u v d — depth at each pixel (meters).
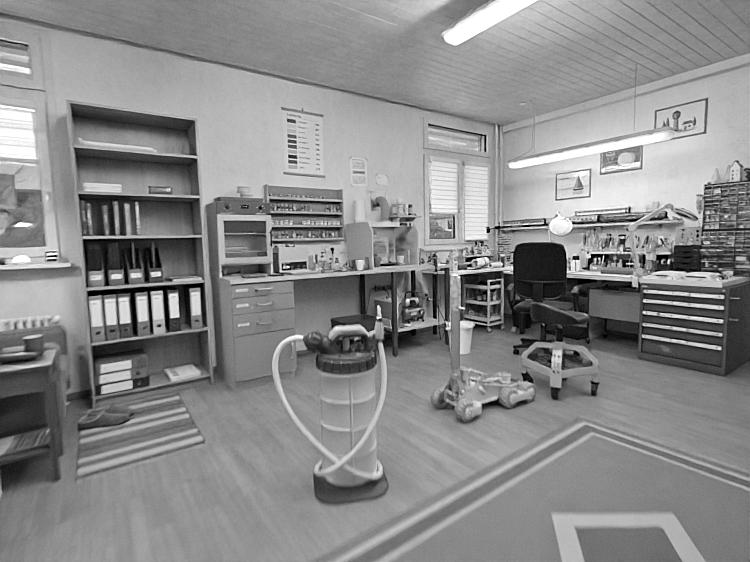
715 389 2.911
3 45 2.837
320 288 4.111
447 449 2.162
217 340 3.434
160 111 3.203
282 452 2.170
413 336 4.728
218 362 3.460
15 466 2.090
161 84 3.196
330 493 1.766
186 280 3.088
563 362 2.955
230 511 1.699
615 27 2.949
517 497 1.741
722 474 1.873
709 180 3.781
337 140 4.118
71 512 1.716
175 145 3.257
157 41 3.000
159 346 3.281
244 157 3.598
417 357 3.876
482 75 3.760
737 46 3.291
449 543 1.486
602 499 1.715
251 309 3.080
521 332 4.715
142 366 2.961
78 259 2.962
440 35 3.007
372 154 4.371
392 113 4.489
